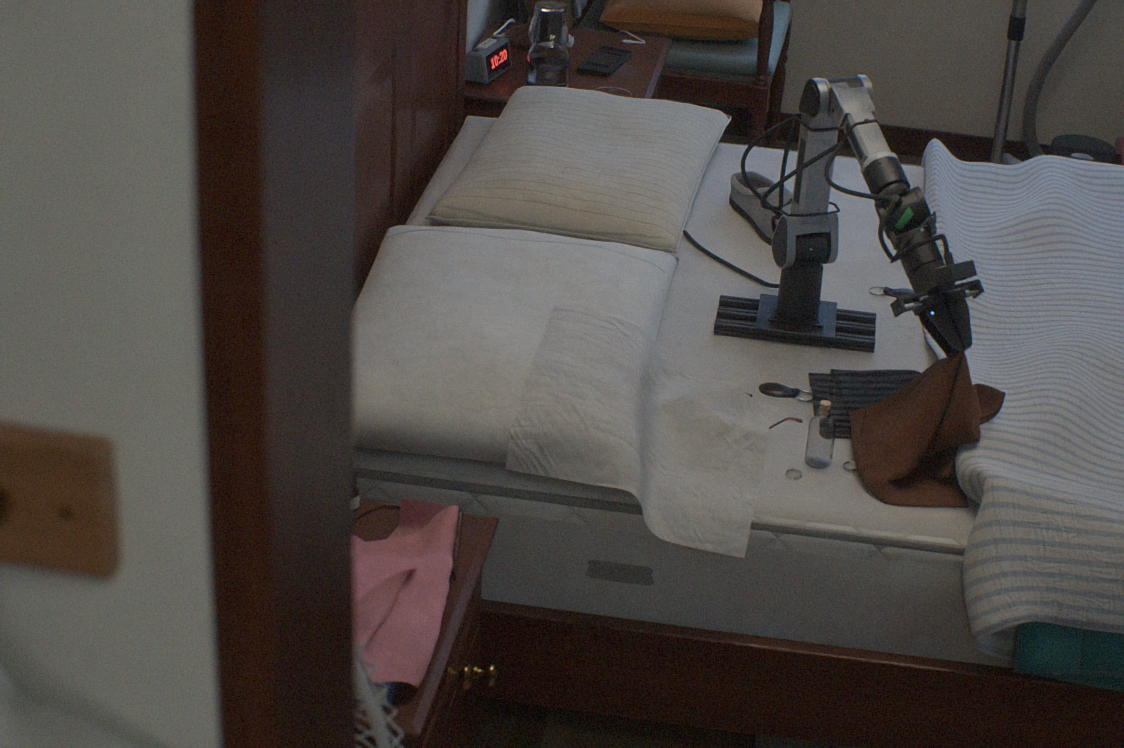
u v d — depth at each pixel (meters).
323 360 0.951
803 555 2.801
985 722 2.834
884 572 2.789
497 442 2.804
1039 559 2.705
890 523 2.793
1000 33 5.246
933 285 2.847
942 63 5.313
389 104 3.475
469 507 2.856
